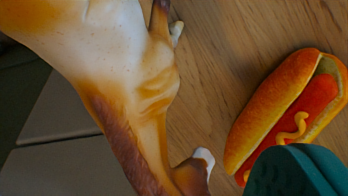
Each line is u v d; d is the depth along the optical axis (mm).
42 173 926
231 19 309
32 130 1052
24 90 1392
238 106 380
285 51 322
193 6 307
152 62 214
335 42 307
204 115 400
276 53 325
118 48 191
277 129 323
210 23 315
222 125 406
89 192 822
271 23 305
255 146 343
